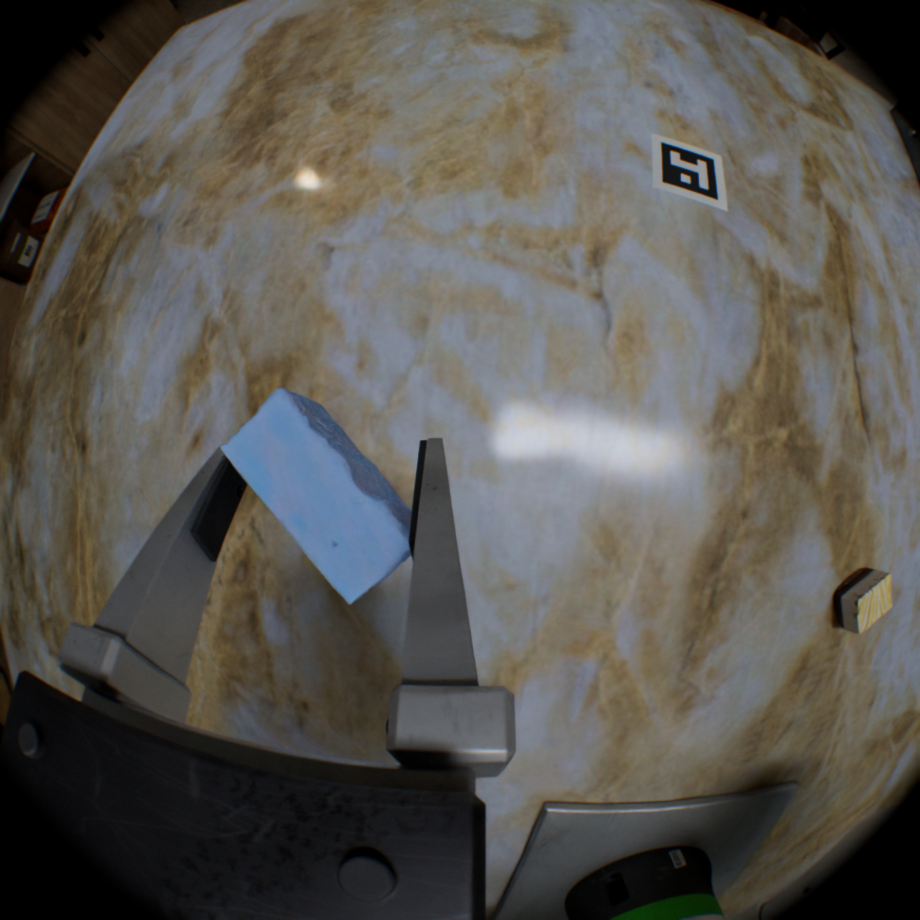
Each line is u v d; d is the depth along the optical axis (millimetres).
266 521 309
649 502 285
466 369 301
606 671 280
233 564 310
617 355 292
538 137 308
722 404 283
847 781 236
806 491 272
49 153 923
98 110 1063
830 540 266
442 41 326
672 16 306
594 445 290
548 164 305
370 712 293
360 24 340
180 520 88
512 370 298
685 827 248
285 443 100
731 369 283
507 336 300
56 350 350
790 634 265
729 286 286
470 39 323
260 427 100
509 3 325
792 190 283
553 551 289
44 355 353
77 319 348
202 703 307
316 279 317
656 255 293
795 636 264
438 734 51
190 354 325
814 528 269
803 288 279
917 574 248
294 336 315
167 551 81
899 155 264
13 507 349
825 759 246
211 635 309
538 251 302
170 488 319
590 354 294
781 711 260
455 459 298
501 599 290
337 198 320
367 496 101
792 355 278
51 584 334
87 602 326
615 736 275
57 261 364
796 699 259
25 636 340
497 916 255
